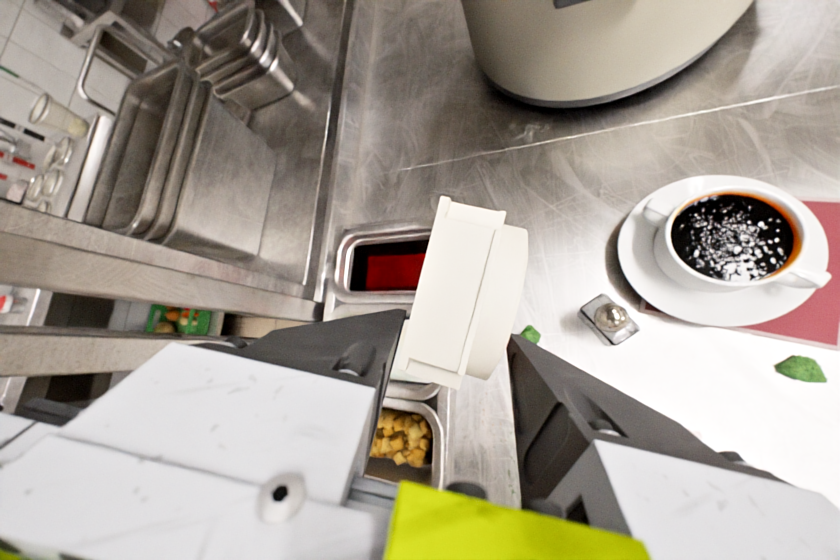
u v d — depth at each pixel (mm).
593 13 294
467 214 99
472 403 398
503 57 390
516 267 92
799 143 323
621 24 300
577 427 62
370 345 82
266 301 339
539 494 72
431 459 357
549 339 378
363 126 589
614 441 60
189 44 563
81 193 1214
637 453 55
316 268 507
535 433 80
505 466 367
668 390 322
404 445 370
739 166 339
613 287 362
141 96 473
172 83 447
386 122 567
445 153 499
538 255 405
